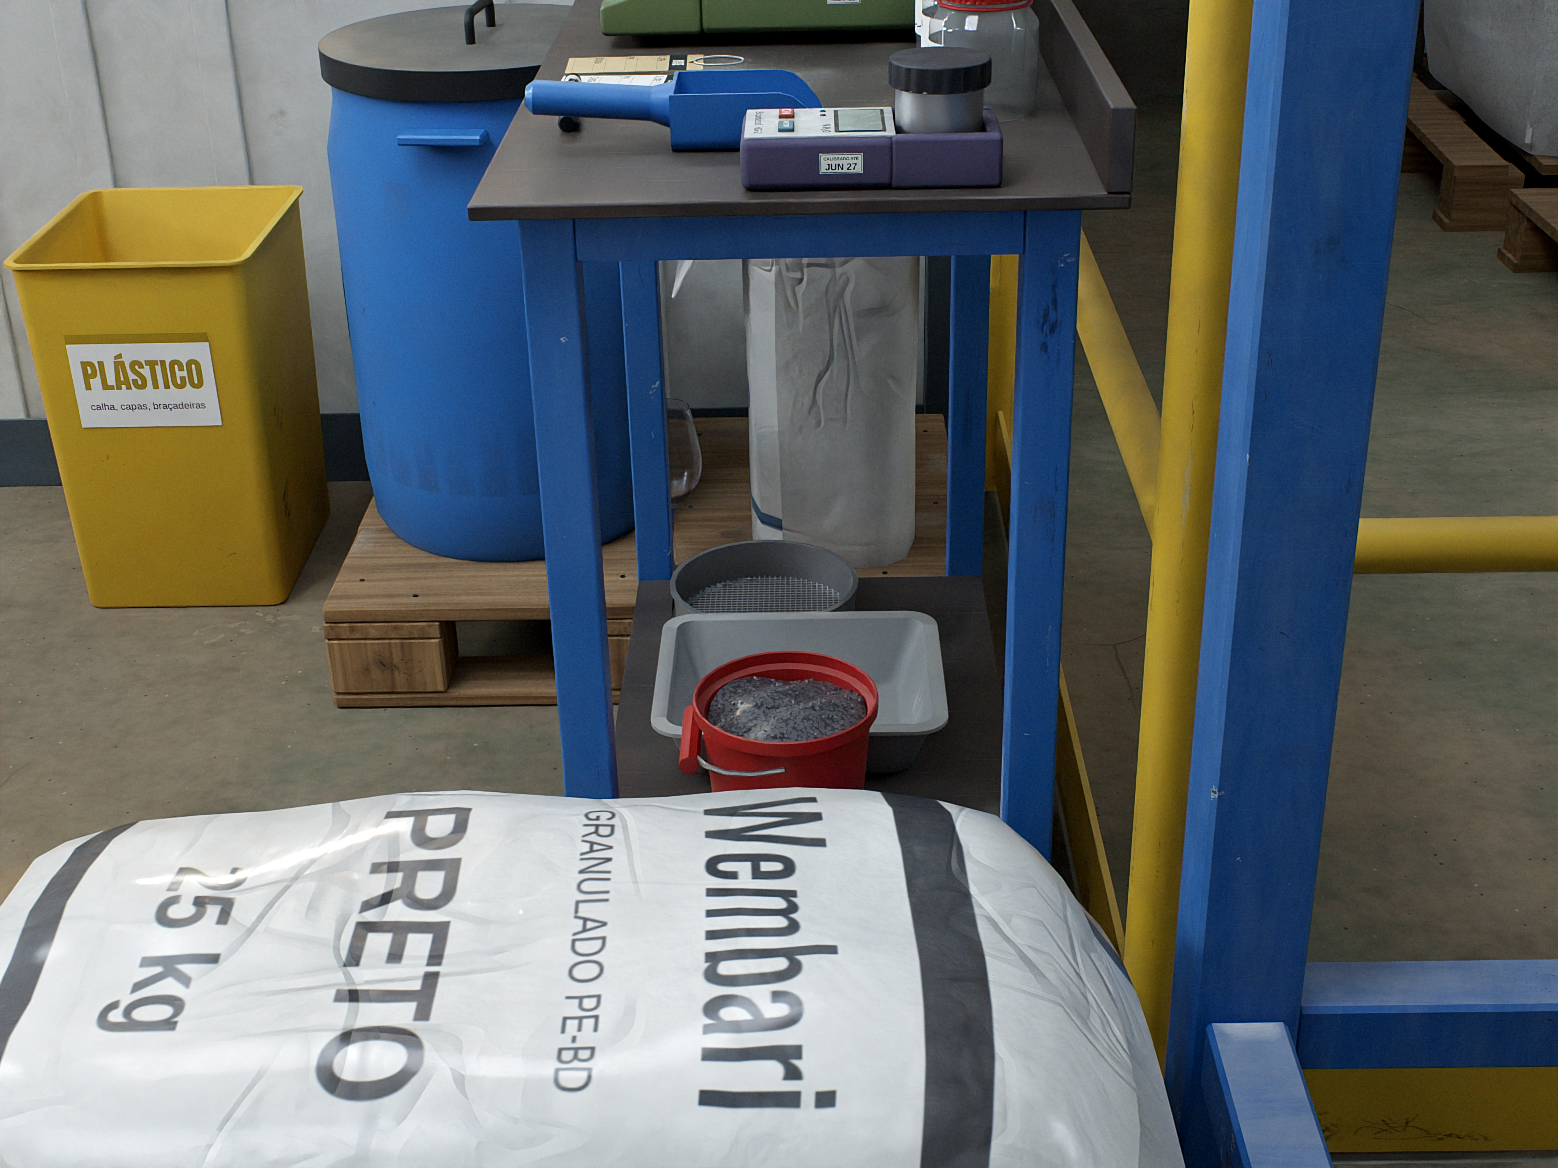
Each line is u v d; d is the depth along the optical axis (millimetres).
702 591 2293
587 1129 1029
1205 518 1476
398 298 2412
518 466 2484
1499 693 2499
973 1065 1066
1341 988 1508
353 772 2392
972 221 1426
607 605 2455
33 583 2861
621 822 1277
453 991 1129
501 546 2540
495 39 2414
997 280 2926
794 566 2311
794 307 2372
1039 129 1543
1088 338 1891
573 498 1526
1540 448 3172
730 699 1788
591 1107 1040
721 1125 1037
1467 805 2278
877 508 2490
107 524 2721
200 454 2670
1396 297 3825
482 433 2462
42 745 2463
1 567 2910
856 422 2437
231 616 2757
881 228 1429
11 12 2850
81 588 2843
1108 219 4312
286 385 2777
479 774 2382
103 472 2684
